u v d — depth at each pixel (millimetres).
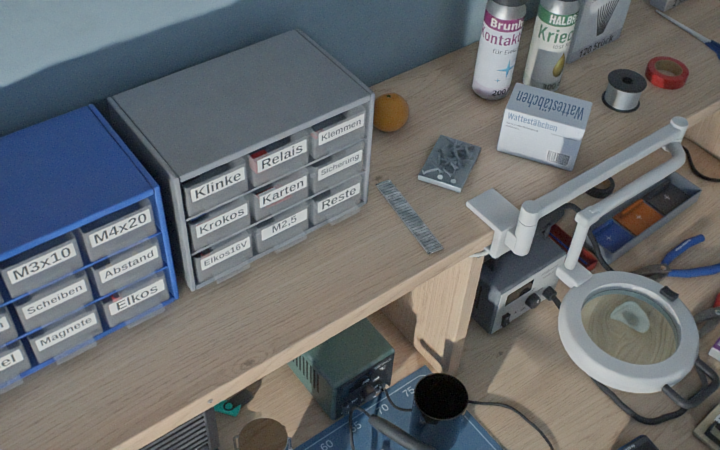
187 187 845
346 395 1162
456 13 1177
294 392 1232
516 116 1025
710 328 1341
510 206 994
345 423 1198
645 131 1120
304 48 923
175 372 817
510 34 1068
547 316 1357
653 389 938
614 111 1147
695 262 1459
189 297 882
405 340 1308
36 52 805
